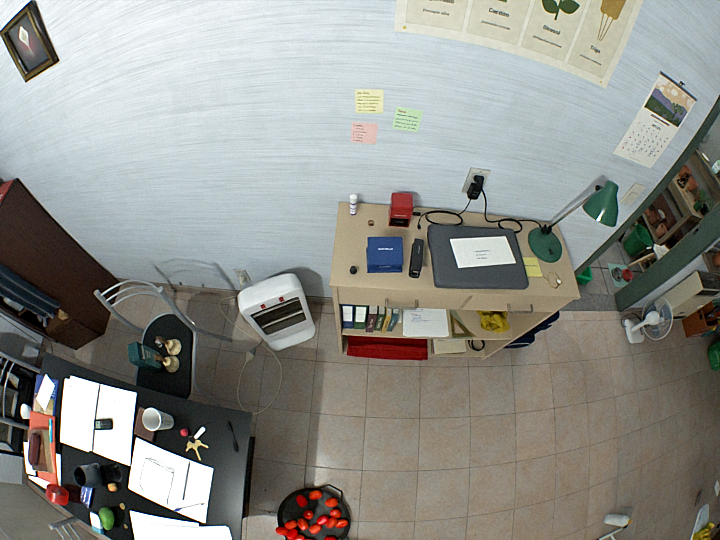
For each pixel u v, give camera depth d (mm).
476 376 1682
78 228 1320
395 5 500
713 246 1061
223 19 521
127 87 647
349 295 988
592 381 1612
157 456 795
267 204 1140
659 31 322
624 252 2175
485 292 916
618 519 953
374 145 873
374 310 1203
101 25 444
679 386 1478
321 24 552
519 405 1577
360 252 984
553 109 664
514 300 956
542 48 518
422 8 497
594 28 416
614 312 1871
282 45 599
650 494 1070
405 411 1589
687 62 339
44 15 322
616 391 1553
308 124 816
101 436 792
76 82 577
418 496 1337
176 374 1220
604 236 1114
